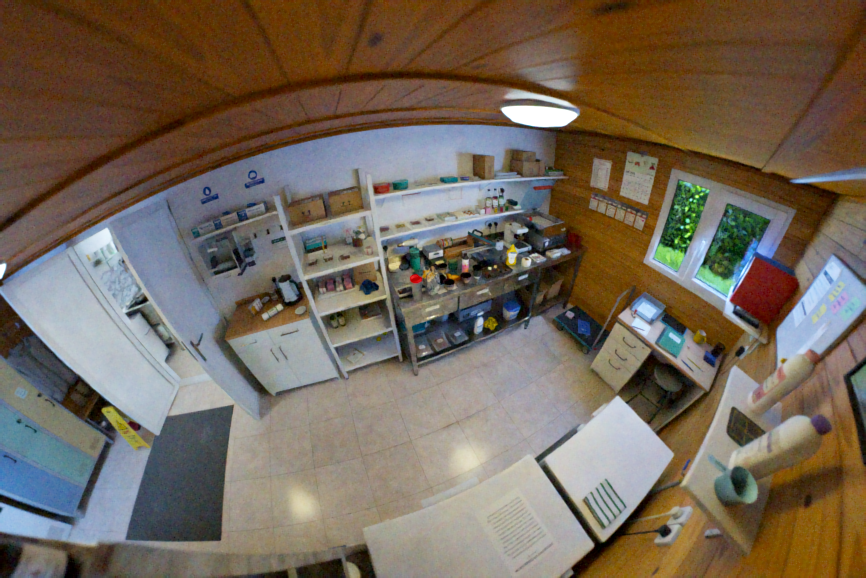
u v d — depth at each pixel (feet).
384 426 5.785
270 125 1.907
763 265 1.759
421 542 1.851
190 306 4.311
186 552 0.349
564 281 8.978
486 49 0.741
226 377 4.956
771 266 1.677
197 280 4.927
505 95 1.803
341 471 4.662
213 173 4.138
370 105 2.125
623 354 5.080
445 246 7.270
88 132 0.326
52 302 2.042
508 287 6.520
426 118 4.385
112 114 0.344
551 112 1.959
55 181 0.402
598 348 7.036
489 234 8.144
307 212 4.585
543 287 8.399
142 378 4.606
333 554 1.301
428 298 5.730
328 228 6.099
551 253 6.898
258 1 0.259
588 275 7.685
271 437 5.279
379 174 5.888
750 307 2.048
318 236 6.095
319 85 0.972
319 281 6.755
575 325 7.522
